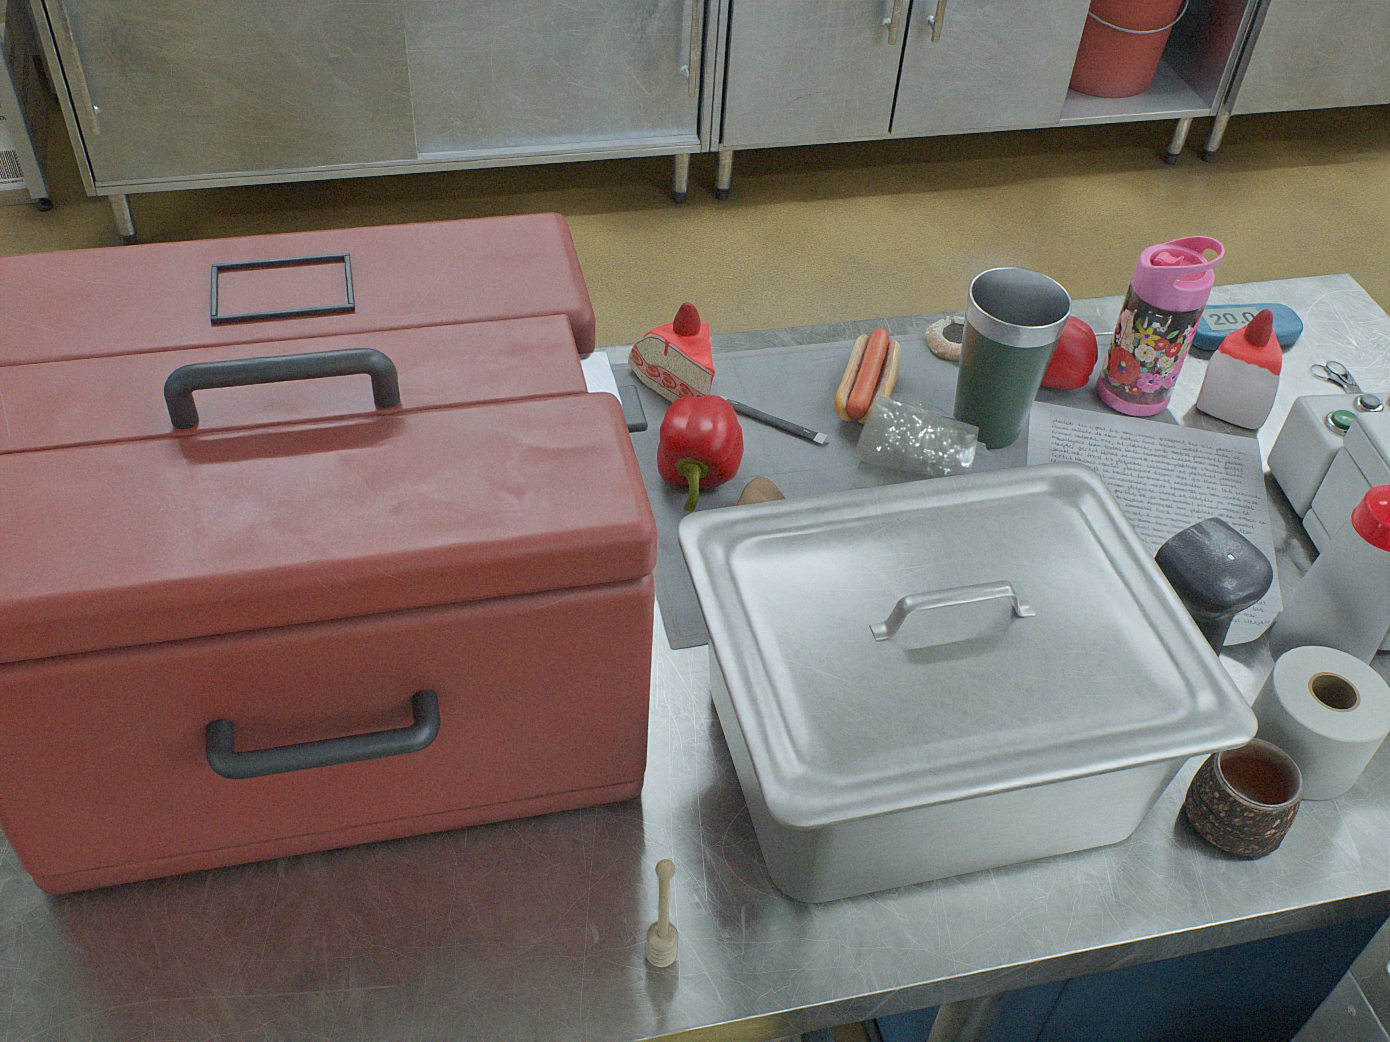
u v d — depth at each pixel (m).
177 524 0.778
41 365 0.868
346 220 3.076
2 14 2.968
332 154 2.880
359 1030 0.865
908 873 0.934
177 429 0.834
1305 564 1.203
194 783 0.859
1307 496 1.218
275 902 0.924
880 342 1.329
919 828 0.885
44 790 0.831
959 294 3.007
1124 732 0.878
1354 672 1.021
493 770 0.921
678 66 2.945
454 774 0.914
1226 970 1.264
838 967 0.913
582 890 0.942
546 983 0.894
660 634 1.106
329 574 0.764
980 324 1.191
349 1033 0.864
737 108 2.993
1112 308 1.456
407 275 0.956
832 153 3.396
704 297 2.947
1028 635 0.927
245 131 2.802
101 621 0.745
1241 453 1.302
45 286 0.925
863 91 3.035
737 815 0.991
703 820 0.987
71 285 0.927
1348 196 3.388
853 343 1.386
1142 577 0.969
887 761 0.851
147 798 0.859
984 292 1.237
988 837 0.922
